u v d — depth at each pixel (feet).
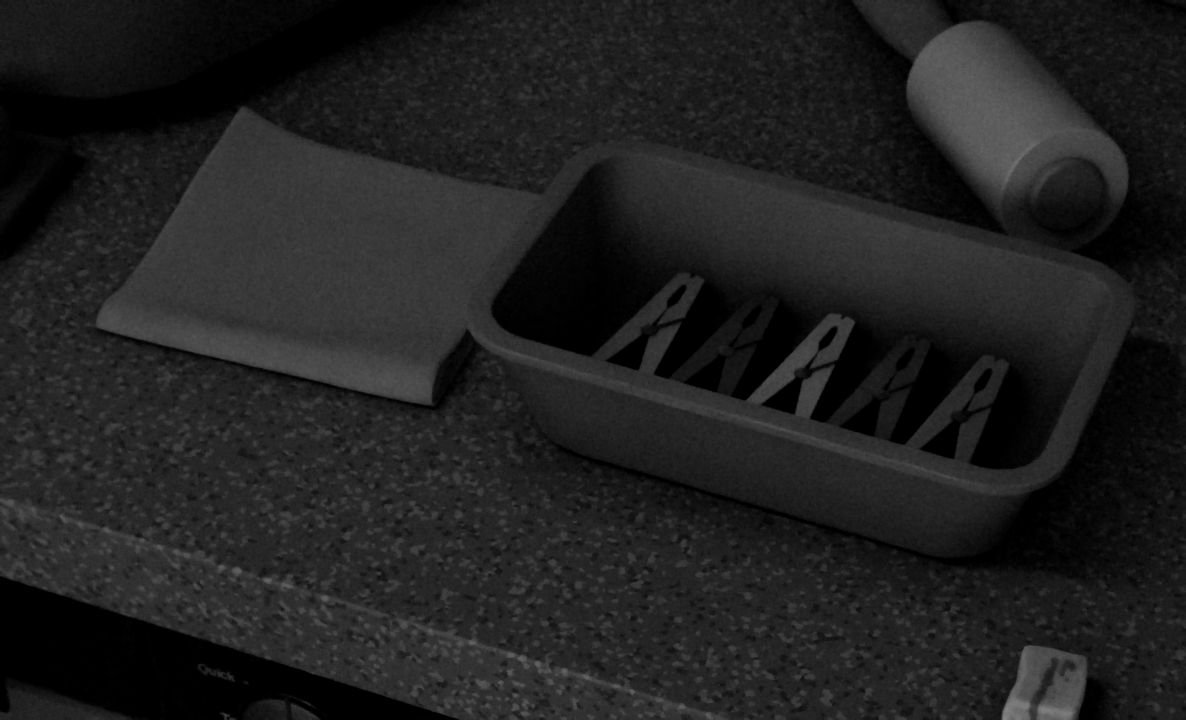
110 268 3.362
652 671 2.944
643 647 2.968
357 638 3.018
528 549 3.063
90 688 3.624
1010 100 3.378
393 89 3.661
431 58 3.717
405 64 3.703
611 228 3.291
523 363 2.997
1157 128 3.708
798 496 3.065
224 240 3.383
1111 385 3.325
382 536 3.063
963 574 3.078
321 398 3.218
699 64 3.747
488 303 3.046
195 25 3.489
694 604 3.019
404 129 3.600
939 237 3.192
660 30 3.798
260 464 3.133
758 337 3.216
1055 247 3.399
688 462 3.086
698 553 3.075
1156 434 3.267
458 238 3.414
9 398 3.184
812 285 3.273
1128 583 3.085
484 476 3.142
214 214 3.413
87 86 3.462
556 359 2.986
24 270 3.349
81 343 3.260
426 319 3.298
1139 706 2.952
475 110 3.639
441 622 2.975
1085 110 3.397
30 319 3.285
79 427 3.157
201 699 3.556
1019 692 2.870
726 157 3.601
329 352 3.229
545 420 3.123
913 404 3.198
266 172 3.475
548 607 3.001
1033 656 2.909
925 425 3.125
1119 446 3.247
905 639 3.001
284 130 3.522
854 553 3.091
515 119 3.631
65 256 3.372
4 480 3.088
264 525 3.063
